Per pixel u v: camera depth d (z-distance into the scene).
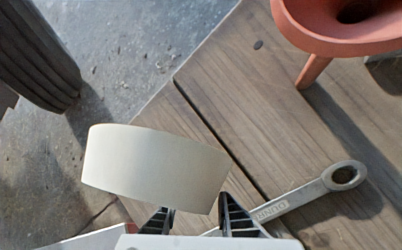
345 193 0.193
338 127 0.189
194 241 0.072
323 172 0.196
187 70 0.244
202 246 0.069
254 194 0.228
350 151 0.187
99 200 1.308
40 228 1.639
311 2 0.117
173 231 0.281
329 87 0.188
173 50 0.966
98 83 1.190
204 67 0.235
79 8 1.181
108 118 1.191
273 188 0.219
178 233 0.278
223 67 0.226
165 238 0.078
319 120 0.194
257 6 0.205
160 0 0.963
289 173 0.211
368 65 0.175
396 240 0.181
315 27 0.116
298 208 0.211
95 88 1.205
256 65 0.212
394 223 0.180
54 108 1.035
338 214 0.197
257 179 0.225
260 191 0.230
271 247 0.061
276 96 0.207
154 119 0.272
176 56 0.964
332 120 0.190
